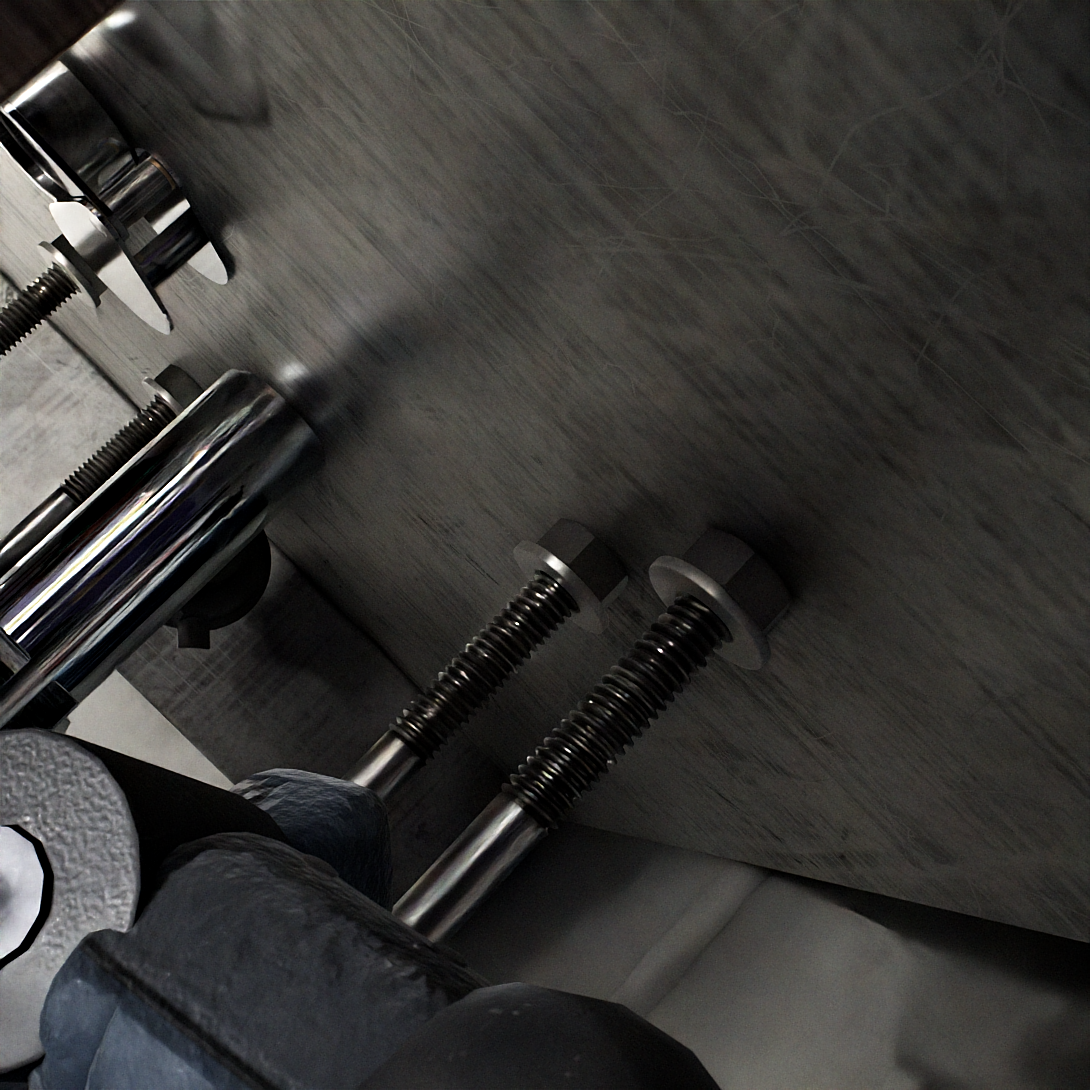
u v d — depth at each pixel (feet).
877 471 0.458
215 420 0.984
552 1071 0.215
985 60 0.295
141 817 0.250
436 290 0.625
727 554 0.578
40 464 1.508
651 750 0.983
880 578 0.516
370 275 0.674
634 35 0.378
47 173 0.828
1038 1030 1.734
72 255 1.063
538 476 0.715
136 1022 0.233
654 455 0.584
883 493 0.466
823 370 0.436
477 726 1.476
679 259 0.449
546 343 0.579
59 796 0.254
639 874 1.650
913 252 0.361
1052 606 0.441
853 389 0.431
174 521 0.965
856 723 0.647
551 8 0.397
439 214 0.561
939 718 0.572
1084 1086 1.739
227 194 0.742
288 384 0.958
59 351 1.524
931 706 0.569
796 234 0.392
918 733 0.601
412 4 0.452
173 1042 0.230
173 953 0.238
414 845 1.547
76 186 0.764
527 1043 0.219
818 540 0.530
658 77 0.384
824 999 1.681
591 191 0.458
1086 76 0.280
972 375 0.382
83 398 1.524
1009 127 0.305
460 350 0.660
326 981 0.233
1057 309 0.337
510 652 0.708
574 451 0.650
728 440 0.522
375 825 0.427
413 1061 0.220
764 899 1.679
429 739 0.693
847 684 0.618
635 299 0.492
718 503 0.573
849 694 0.626
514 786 0.563
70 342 1.530
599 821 1.363
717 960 1.659
